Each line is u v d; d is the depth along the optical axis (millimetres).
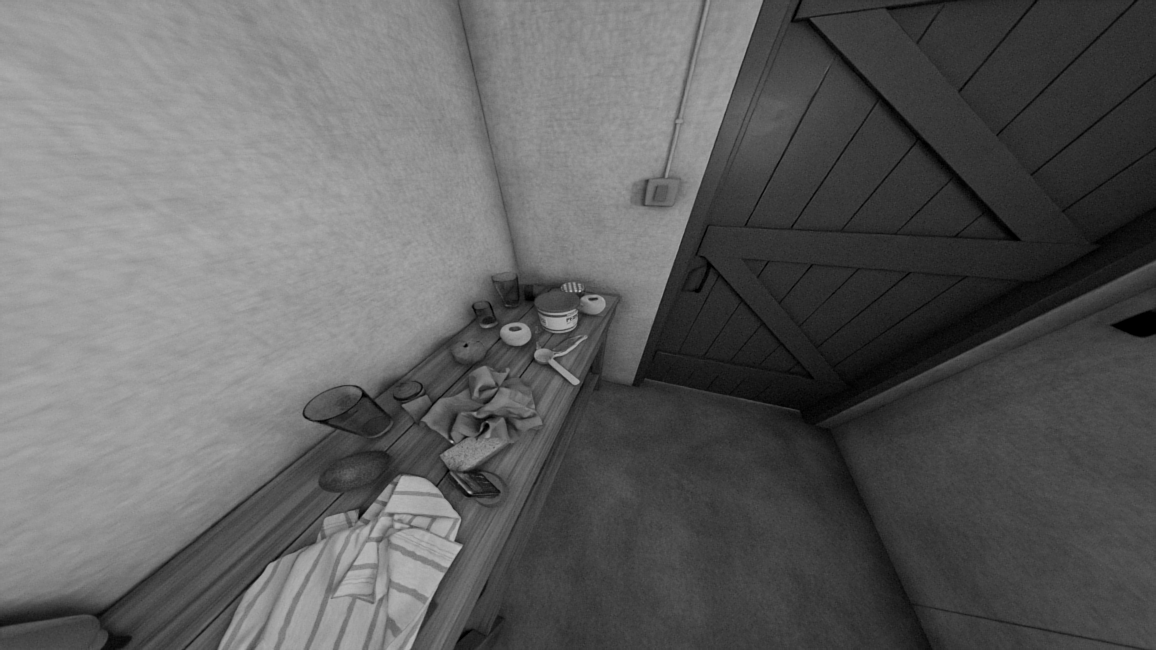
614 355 1363
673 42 504
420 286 663
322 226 444
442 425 522
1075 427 606
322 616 326
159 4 268
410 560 358
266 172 368
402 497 424
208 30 297
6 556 274
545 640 757
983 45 449
